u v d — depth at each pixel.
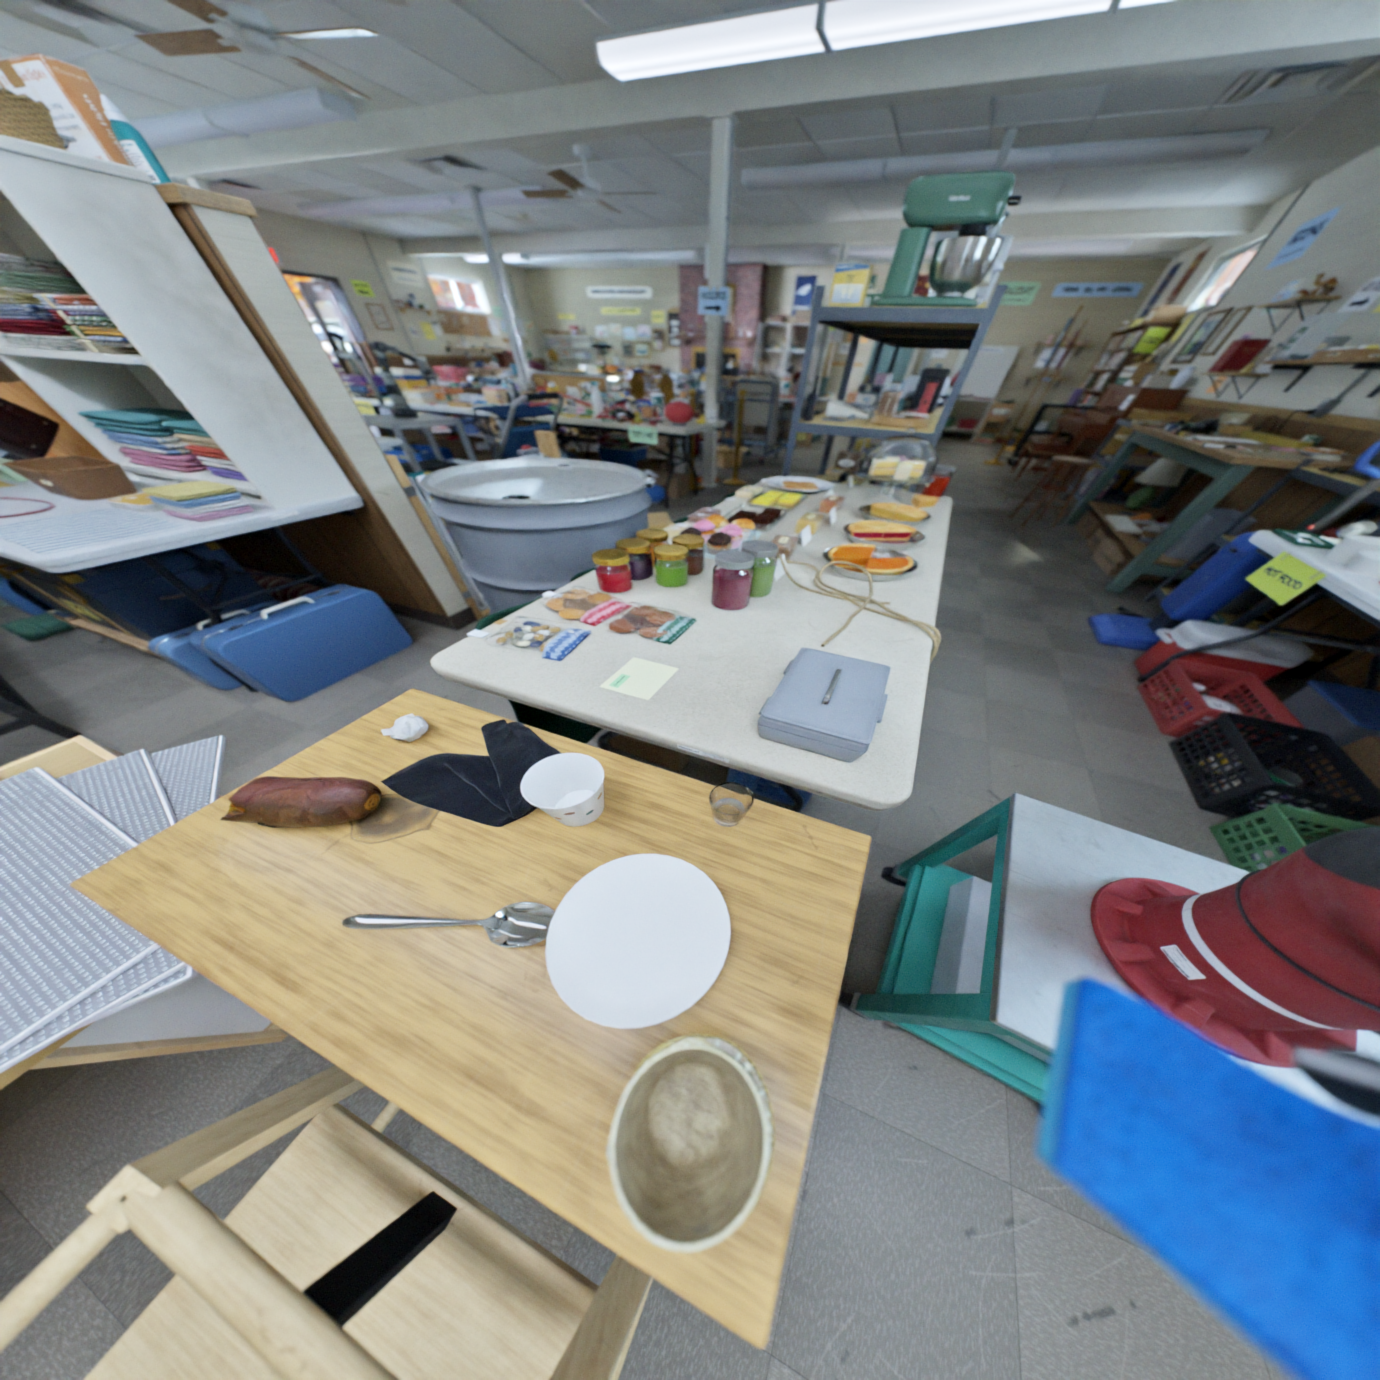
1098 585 2.630
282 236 5.599
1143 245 5.234
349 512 1.425
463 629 1.948
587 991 0.343
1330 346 2.314
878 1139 0.709
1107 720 1.598
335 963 0.357
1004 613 2.277
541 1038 0.323
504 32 2.202
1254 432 2.525
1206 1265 0.100
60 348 1.080
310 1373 0.224
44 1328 0.548
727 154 2.627
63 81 0.836
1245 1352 0.566
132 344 0.940
